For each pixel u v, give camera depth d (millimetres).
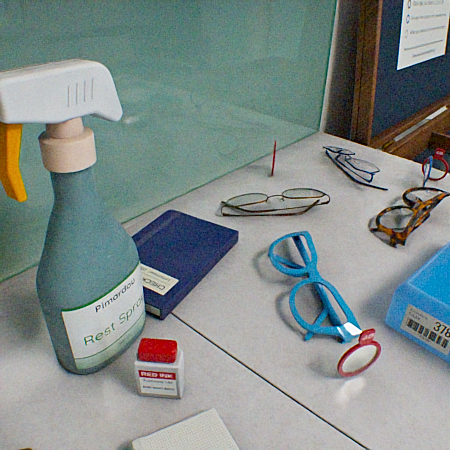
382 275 439
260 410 305
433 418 299
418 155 946
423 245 487
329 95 772
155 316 377
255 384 324
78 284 279
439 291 407
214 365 338
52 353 340
